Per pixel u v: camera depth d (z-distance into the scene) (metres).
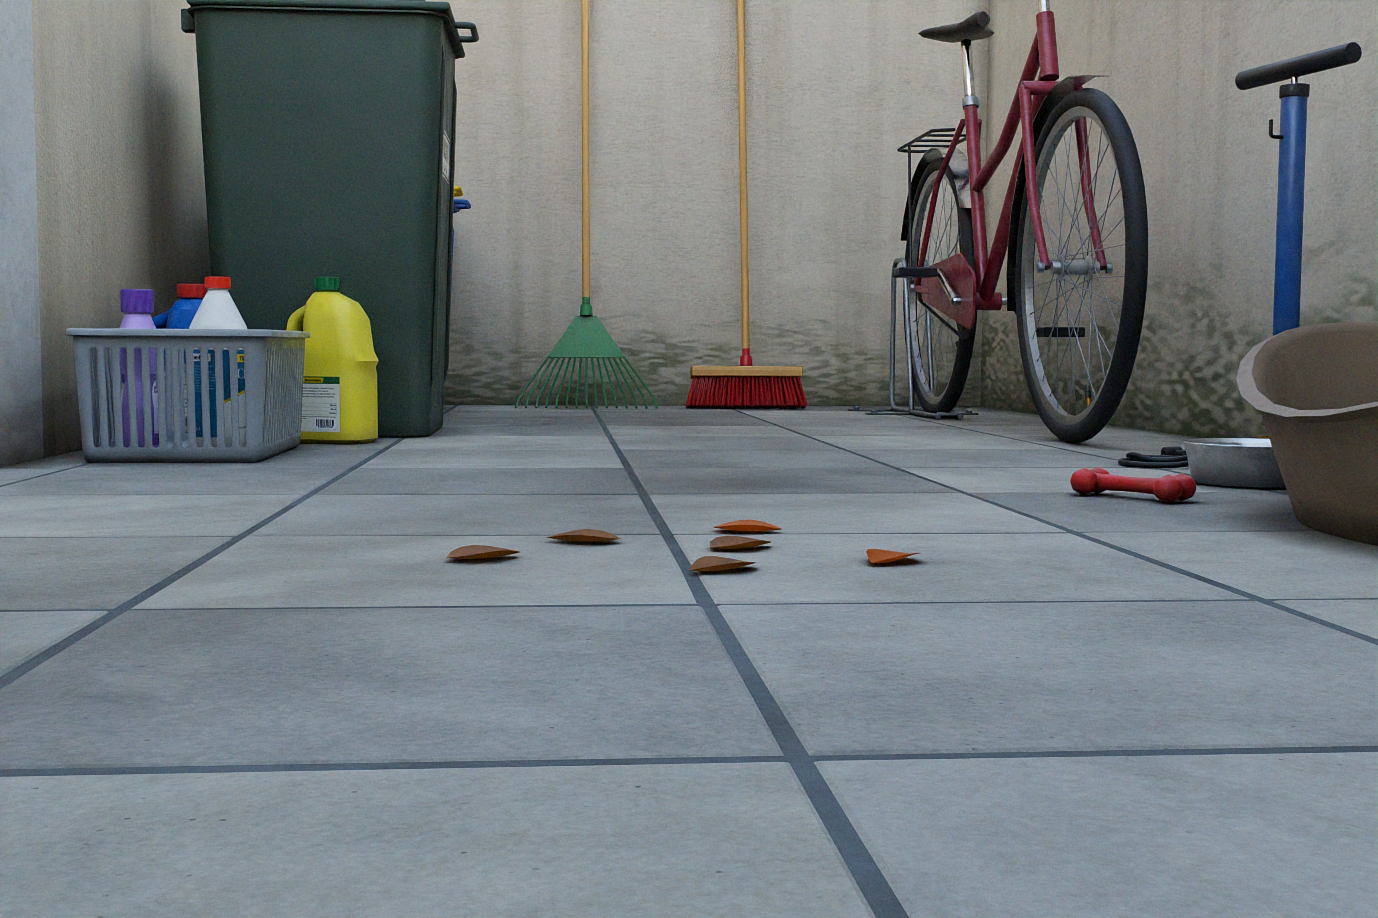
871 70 4.620
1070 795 0.615
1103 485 1.852
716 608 1.056
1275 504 1.776
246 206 2.879
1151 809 0.597
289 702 0.768
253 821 0.577
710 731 0.716
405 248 2.912
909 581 1.175
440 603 1.068
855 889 0.508
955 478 2.105
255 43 2.847
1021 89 3.002
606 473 2.154
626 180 4.583
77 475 2.071
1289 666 0.869
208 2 2.818
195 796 0.609
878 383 4.695
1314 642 0.940
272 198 2.881
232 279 2.892
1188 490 1.781
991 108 4.608
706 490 1.910
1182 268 3.205
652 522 1.564
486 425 3.421
